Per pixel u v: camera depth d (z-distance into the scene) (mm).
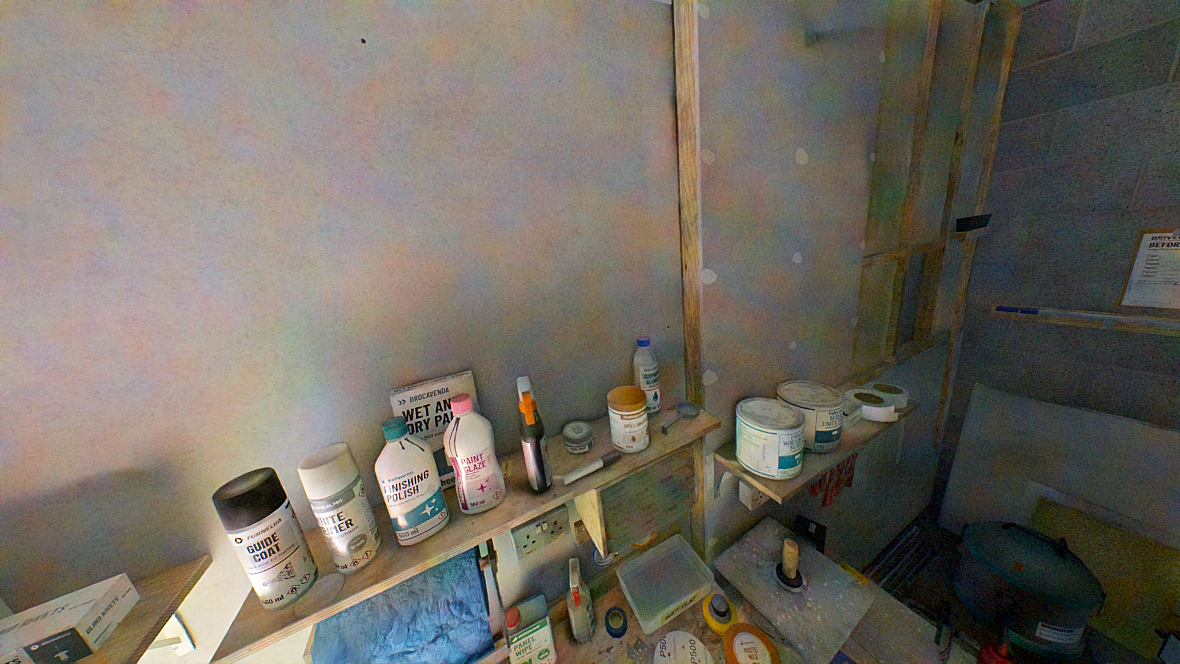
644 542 882
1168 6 1119
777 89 796
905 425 1588
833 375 1177
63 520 444
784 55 787
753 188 820
